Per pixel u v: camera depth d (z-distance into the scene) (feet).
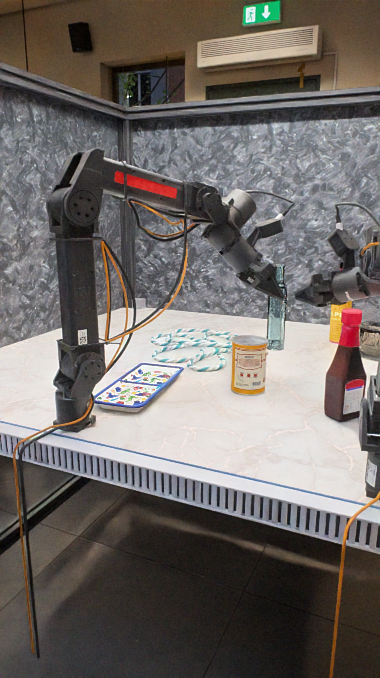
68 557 5.179
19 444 2.597
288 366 3.862
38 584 4.802
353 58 12.340
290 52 12.340
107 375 3.621
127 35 14.645
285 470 2.317
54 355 4.105
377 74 12.204
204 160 5.398
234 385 3.279
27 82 4.094
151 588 4.764
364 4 11.977
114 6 14.606
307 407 3.060
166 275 5.913
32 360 3.965
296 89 13.074
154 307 6.082
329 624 4.362
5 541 4.386
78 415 2.690
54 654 4.047
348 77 12.484
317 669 3.932
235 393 3.278
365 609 4.530
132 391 3.229
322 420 2.872
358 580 4.886
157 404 3.090
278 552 5.280
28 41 16.086
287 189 5.114
